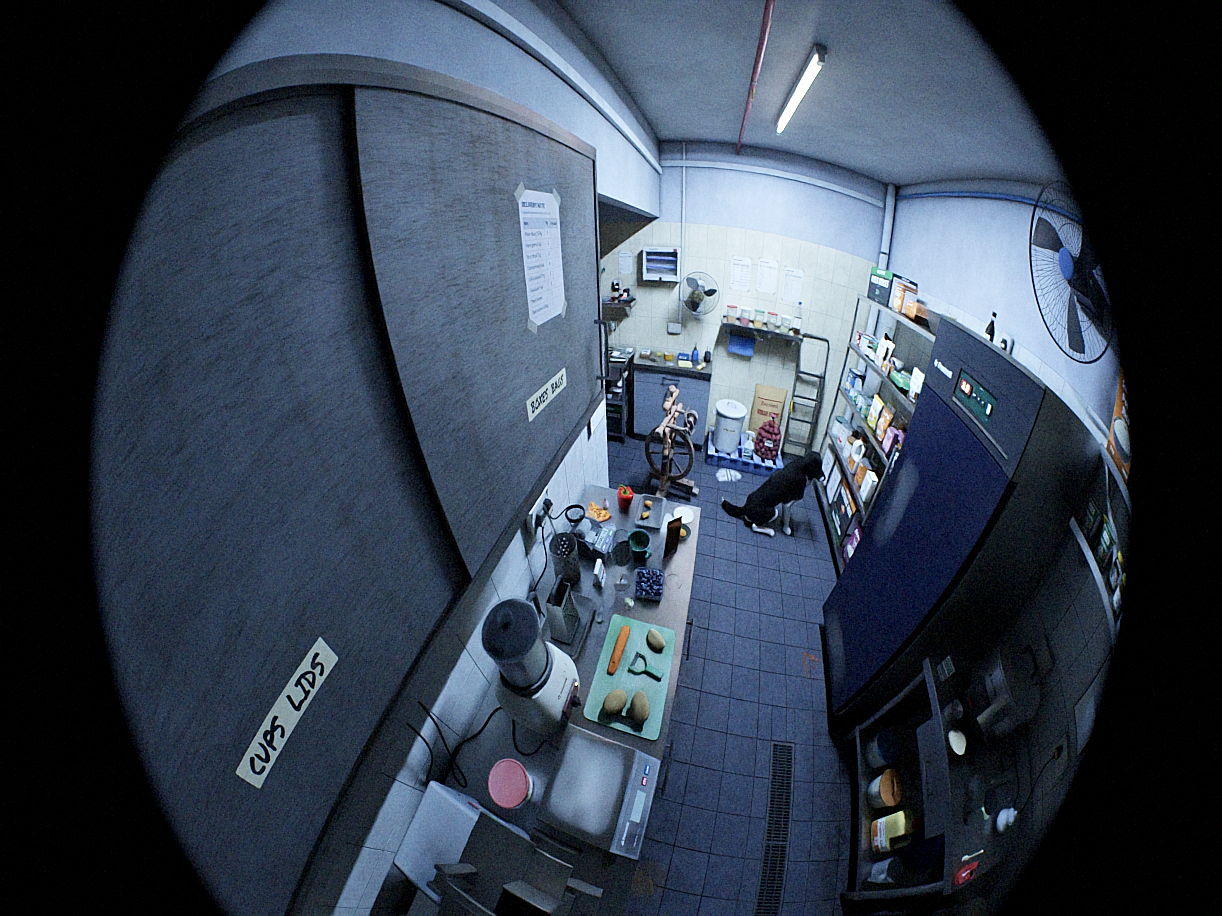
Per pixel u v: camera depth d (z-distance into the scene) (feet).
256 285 0.385
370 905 1.093
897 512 3.742
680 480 9.430
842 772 3.853
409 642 1.132
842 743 4.246
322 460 0.705
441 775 2.332
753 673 5.701
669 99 4.547
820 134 4.358
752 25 1.834
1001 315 2.303
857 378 7.128
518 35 1.486
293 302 0.512
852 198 6.094
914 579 3.052
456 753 2.589
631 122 4.850
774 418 9.646
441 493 1.215
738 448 11.037
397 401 0.974
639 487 10.236
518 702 2.502
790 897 2.574
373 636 0.939
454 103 0.744
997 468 1.650
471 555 1.465
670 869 3.342
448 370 1.147
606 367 2.796
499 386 1.507
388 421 0.949
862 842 2.520
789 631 6.260
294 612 0.614
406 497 1.081
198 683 0.244
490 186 1.098
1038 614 1.374
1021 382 1.215
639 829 1.993
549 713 2.543
